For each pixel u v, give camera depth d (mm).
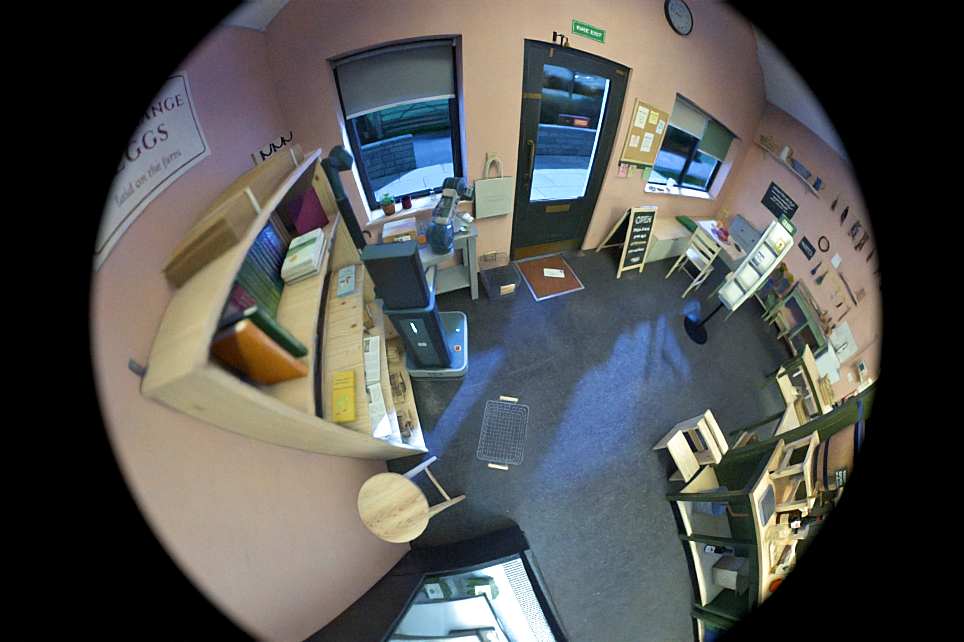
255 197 337
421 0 436
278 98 601
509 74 983
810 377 772
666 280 2452
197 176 266
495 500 1299
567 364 1874
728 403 1512
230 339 292
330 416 766
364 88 898
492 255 2264
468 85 1005
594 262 2572
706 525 817
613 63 927
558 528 1154
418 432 1508
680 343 1947
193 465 175
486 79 991
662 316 2140
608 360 1882
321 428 468
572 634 537
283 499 432
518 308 2194
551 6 543
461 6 523
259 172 380
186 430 199
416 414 1582
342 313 1048
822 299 987
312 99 729
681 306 2221
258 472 392
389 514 704
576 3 499
